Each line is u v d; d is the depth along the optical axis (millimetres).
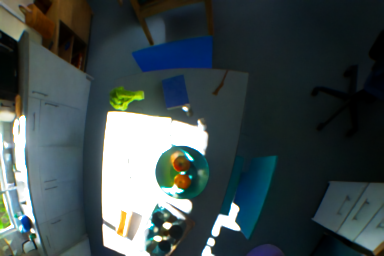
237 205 681
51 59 459
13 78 382
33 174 1018
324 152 449
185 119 445
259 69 399
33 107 636
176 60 300
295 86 341
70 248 1918
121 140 611
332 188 471
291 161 660
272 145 695
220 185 525
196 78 314
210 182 540
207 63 278
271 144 696
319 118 360
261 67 383
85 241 2188
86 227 2217
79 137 1380
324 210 558
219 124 397
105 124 1246
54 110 834
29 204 1107
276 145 675
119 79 418
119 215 794
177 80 336
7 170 983
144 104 468
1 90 381
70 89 811
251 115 656
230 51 402
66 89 777
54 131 987
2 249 1208
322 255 648
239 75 237
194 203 617
